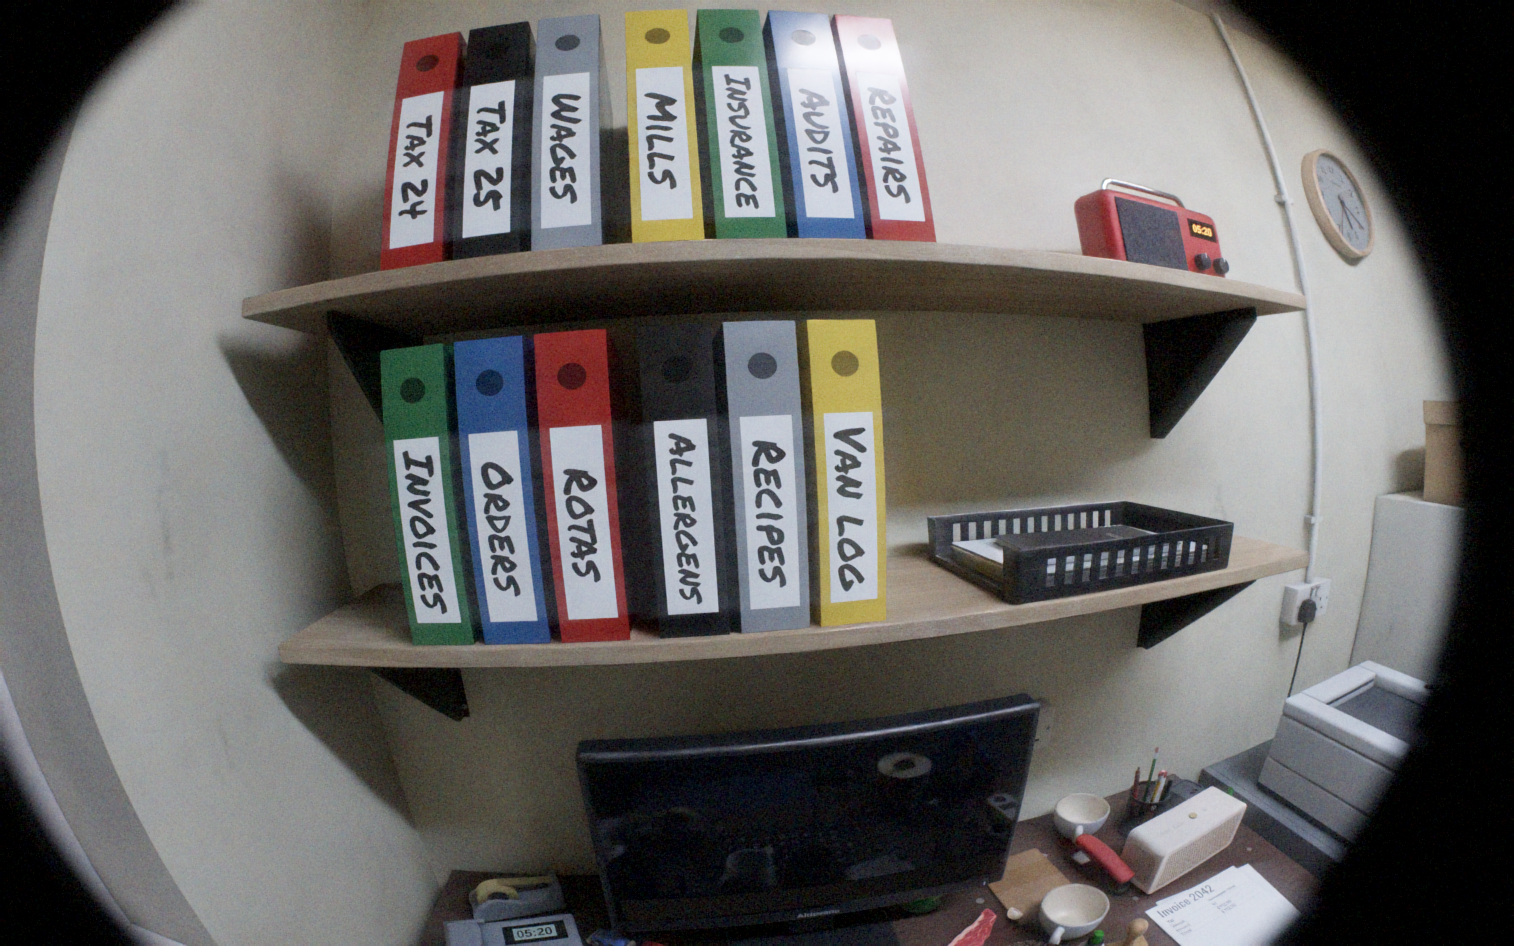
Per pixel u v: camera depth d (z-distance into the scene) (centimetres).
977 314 88.3
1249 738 102.8
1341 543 98.7
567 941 71.5
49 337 31.2
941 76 83.3
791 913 71.2
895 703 94.7
